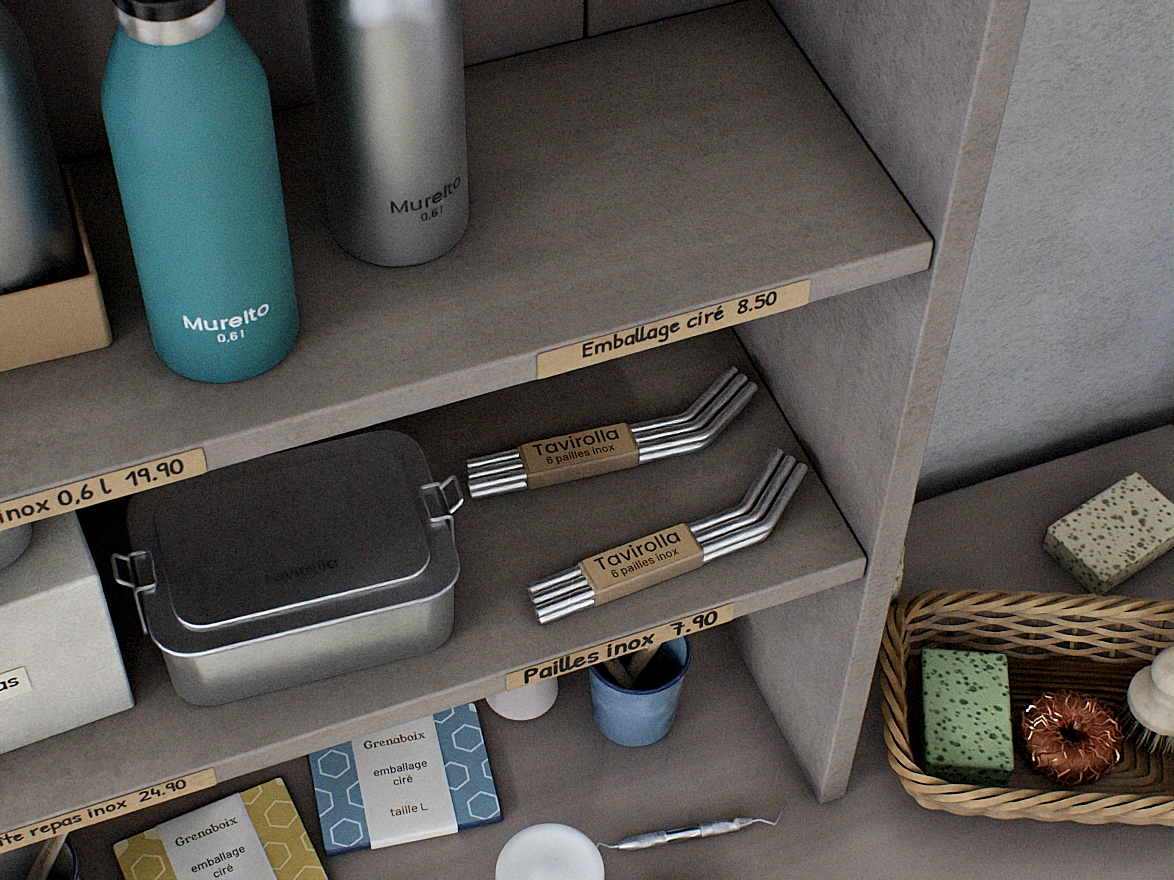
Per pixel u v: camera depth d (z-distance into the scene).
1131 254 1.593
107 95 0.877
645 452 1.315
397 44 0.932
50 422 0.976
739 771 1.537
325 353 1.007
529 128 1.114
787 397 1.342
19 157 0.915
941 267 1.077
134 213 0.917
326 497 1.215
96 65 1.054
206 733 1.192
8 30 0.888
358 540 1.195
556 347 1.014
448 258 1.050
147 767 1.177
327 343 1.011
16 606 1.087
